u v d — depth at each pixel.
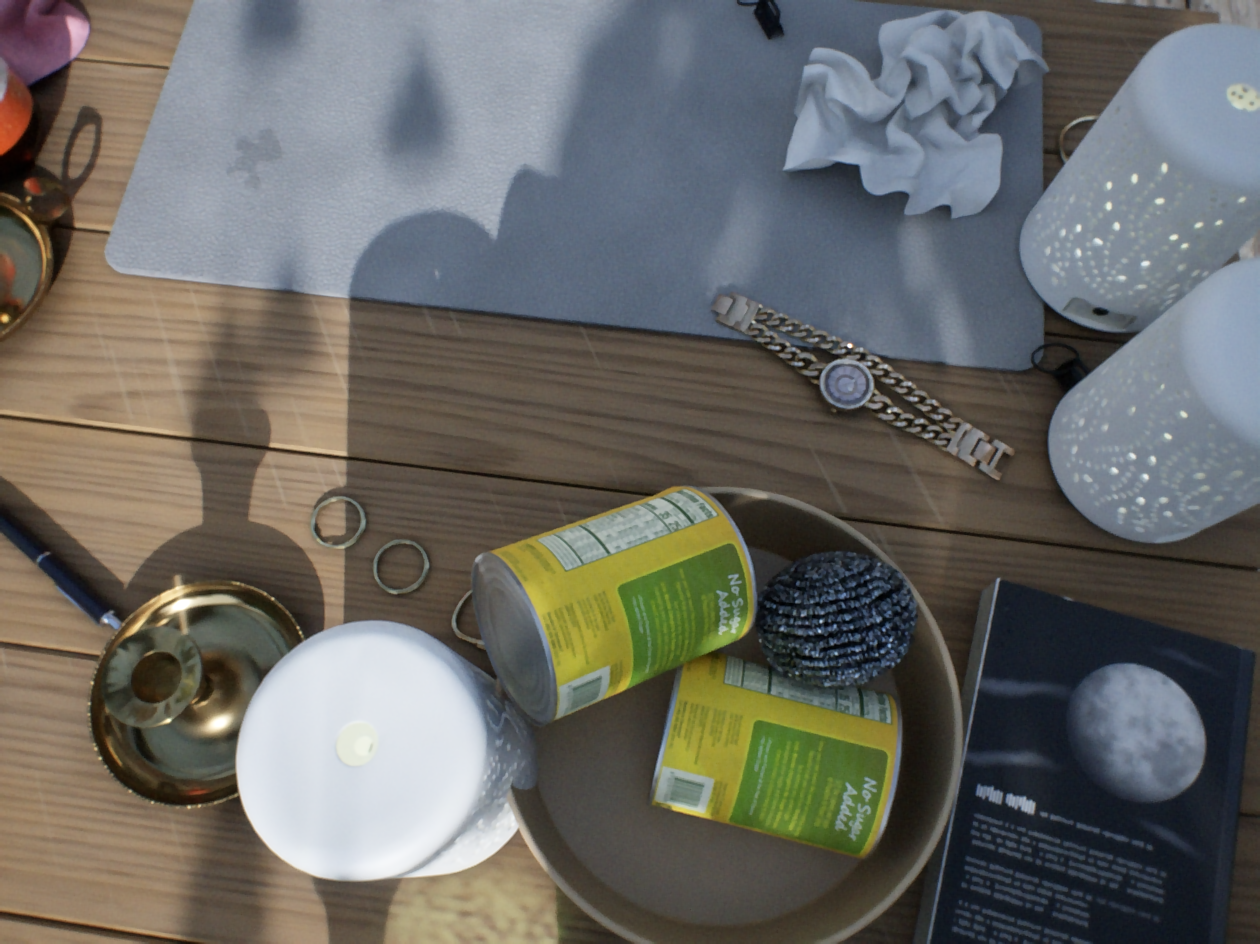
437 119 0.624
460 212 0.601
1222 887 0.445
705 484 0.543
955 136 0.593
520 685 0.414
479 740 0.367
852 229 0.591
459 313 0.582
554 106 0.626
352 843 0.353
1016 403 0.555
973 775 0.464
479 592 0.427
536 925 0.471
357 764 0.393
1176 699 0.473
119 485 0.551
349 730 0.399
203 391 0.569
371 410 0.563
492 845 0.454
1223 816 0.454
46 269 0.593
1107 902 0.444
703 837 0.479
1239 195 0.447
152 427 0.562
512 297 0.580
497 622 0.415
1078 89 0.626
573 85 0.631
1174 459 0.445
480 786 0.369
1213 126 0.446
